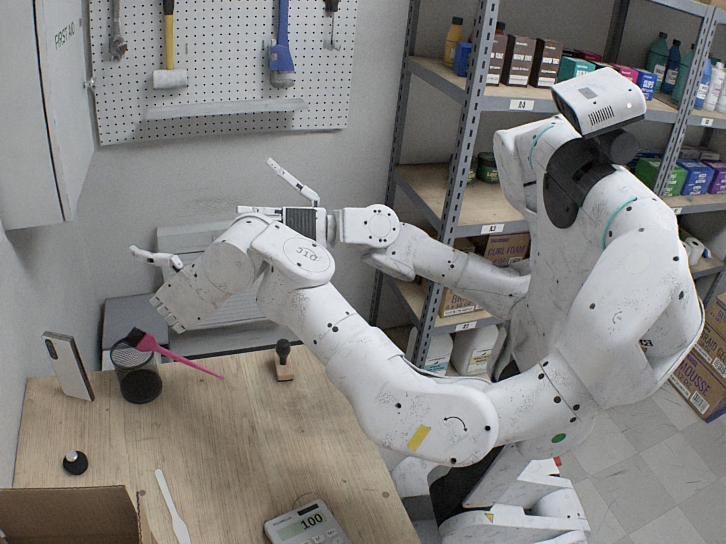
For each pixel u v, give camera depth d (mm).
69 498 459
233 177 1675
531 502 1360
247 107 1434
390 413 549
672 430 1974
